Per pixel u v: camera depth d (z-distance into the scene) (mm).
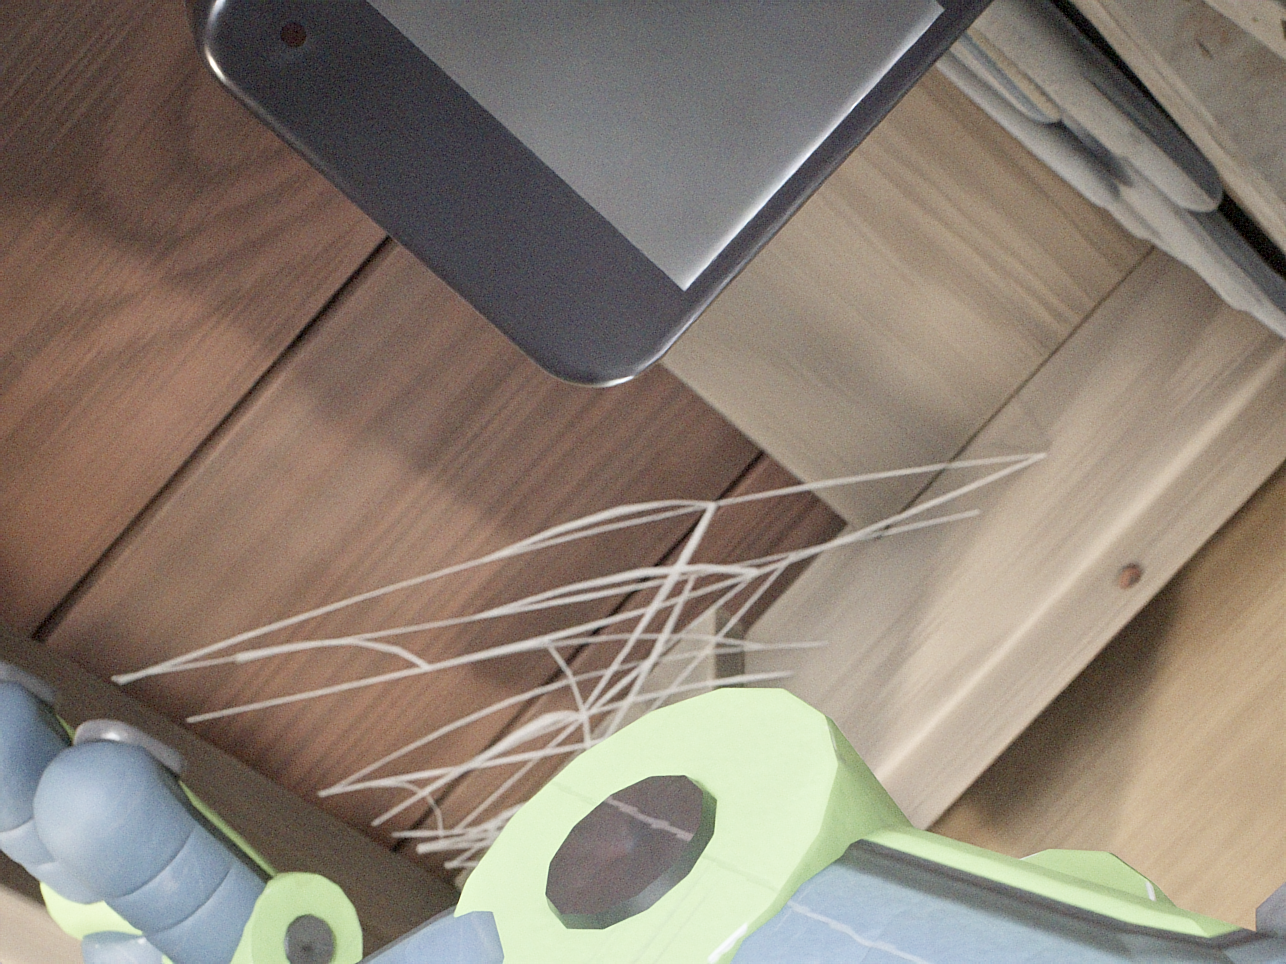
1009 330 1027
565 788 101
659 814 96
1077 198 1005
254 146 988
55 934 776
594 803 100
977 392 1037
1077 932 84
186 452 1047
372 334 1051
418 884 1057
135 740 305
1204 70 709
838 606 1060
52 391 1008
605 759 101
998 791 1174
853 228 970
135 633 1081
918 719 1023
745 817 95
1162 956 82
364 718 1154
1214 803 1118
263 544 1084
